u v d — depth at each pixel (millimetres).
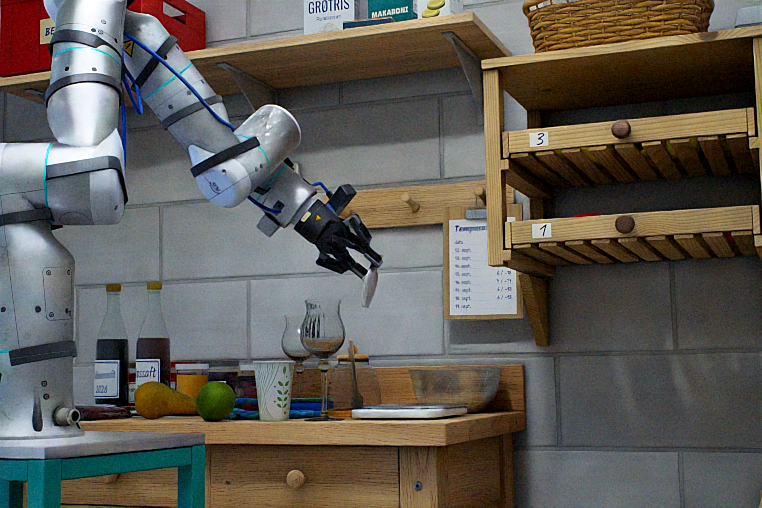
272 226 2030
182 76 1817
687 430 2203
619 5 2028
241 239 2627
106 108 1599
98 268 2772
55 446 1315
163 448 1503
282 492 1954
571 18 2059
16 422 1464
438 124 2470
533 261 2145
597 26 2043
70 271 1547
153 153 2745
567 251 2049
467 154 2436
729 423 2175
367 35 2225
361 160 2531
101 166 1528
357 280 2504
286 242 2581
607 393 2269
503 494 2256
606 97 2251
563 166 2095
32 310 1493
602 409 2270
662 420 2223
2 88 2585
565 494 2281
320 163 2569
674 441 2210
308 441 1897
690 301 2226
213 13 2721
